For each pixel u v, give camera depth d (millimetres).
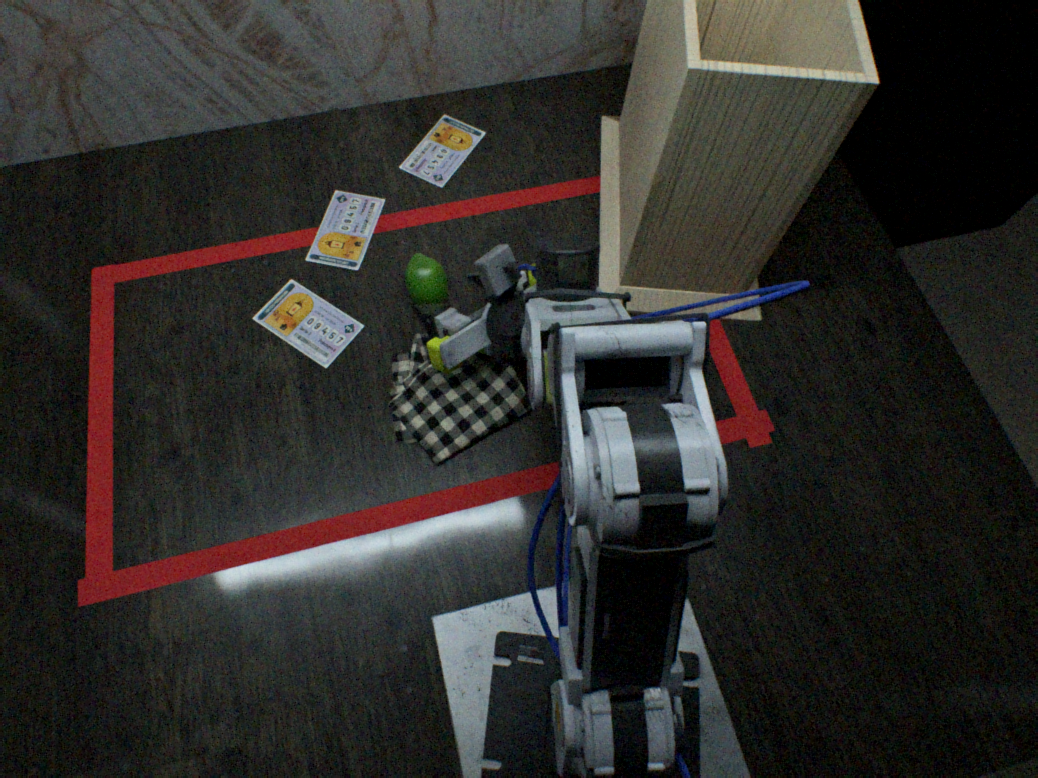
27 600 606
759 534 647
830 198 833
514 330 617
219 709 571
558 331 359
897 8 1001
